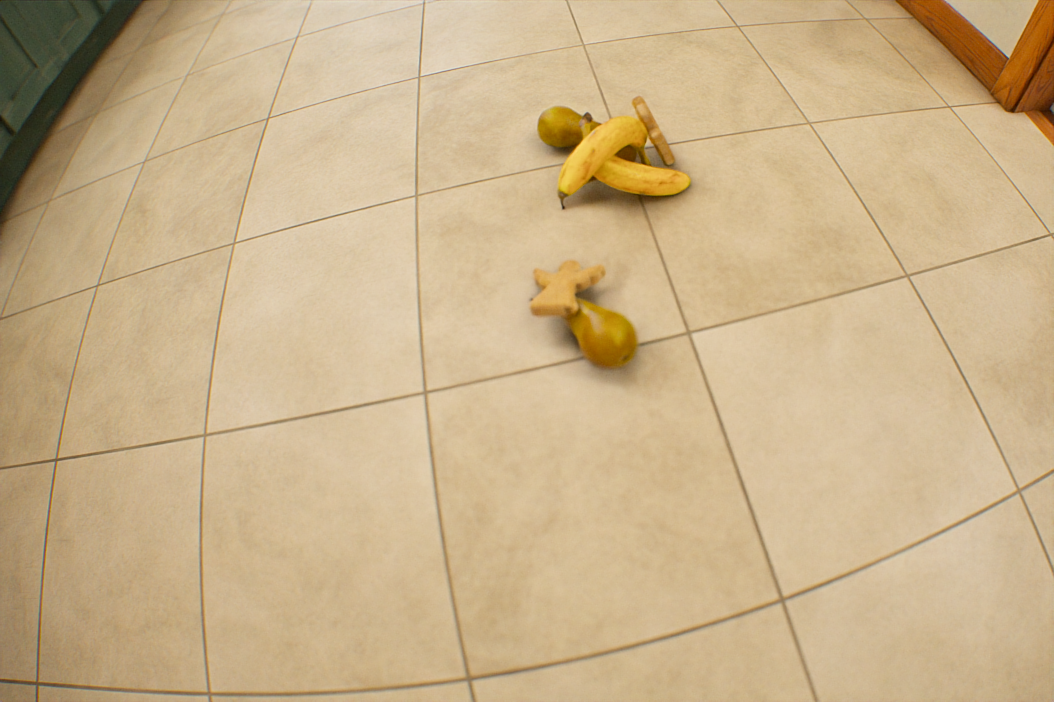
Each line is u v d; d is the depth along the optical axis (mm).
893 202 727
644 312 624
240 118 841
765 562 470
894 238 691
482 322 613
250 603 418
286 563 447
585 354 554
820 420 551
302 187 735
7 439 470
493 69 889
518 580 458
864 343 603
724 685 406
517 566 466
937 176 761
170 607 399
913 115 843
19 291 616
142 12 1210
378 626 423
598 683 407
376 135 797
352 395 557
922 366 585
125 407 523
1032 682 379
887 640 421
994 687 382
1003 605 429
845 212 714
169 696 344
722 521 494
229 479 490
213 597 414
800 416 554
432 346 594
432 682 398
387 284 640
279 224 695
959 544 470
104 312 602
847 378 578
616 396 566
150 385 544
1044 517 477
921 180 755
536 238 682
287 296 627
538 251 670
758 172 752
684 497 507
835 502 502
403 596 442
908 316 623
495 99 841
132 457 488
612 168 657
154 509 457
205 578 424
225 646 388
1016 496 493
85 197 742
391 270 652
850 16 1025
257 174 755
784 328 614
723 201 720
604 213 705
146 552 428
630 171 664
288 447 517
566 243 678
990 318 621
